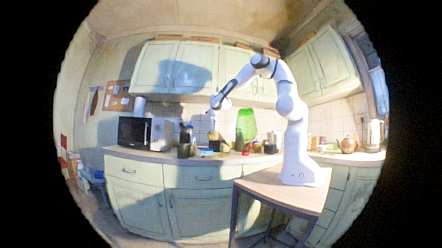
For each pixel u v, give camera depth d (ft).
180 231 1.769
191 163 2.089
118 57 3.683
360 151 1.170
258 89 3.747
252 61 1.844
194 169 2.109
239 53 3.822
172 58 3.242
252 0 2.958
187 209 1.928
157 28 4.225
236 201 1.367
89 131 2.906
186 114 4.125
